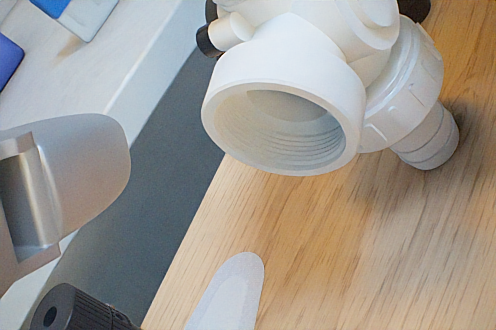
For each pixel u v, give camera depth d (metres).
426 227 0.324
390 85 0.289
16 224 0.142
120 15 0.629
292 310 0.355
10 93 0.751
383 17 0.274
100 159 0.152
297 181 0.408
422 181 0.341
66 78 0.640
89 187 0.149
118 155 0.159
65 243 0.534
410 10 0.399
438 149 0.330
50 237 0.142
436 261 0.309
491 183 0.310
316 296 0.349
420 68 0.293
